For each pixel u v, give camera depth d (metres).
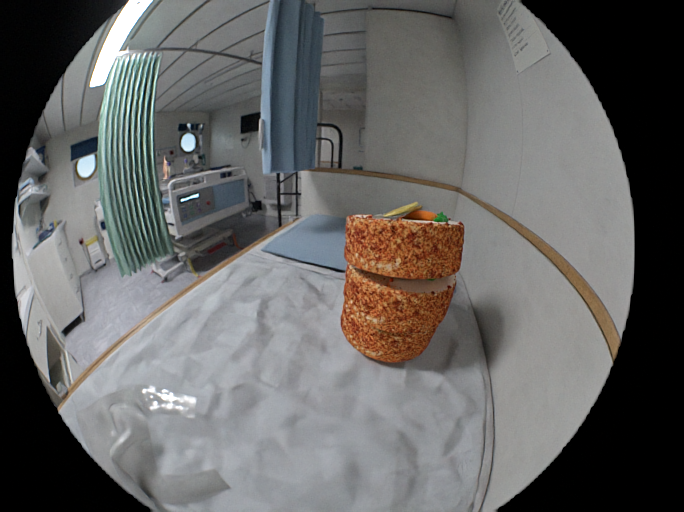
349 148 3.834
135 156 0.774
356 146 3.762
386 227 0.242
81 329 0.591
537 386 0.109
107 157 0.580
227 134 2.967
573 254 0.122
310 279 0.584
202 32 0.576
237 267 0.621
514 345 0.229
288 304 0.481
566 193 0.137
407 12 0.447
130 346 0.260
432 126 0.769
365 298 0.291
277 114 0.640
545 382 0.095
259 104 2.530
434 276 0.231
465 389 0.240
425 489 0.085
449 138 0.758
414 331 0.264
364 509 0.075
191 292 0.481
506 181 0.387
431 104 0.717
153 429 0.128
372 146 0.937
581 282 0.084
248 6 0.452
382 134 0.889
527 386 0.134
